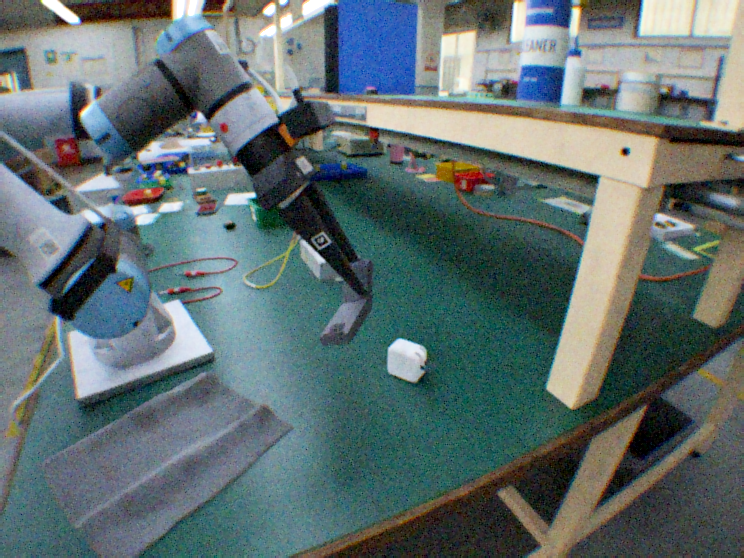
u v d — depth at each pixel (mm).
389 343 618
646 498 1099
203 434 443
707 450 1240
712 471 1156
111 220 454
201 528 339
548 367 560
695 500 1067
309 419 473
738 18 371
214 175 1515
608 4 4942
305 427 461
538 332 644
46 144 6691
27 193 339
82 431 434
